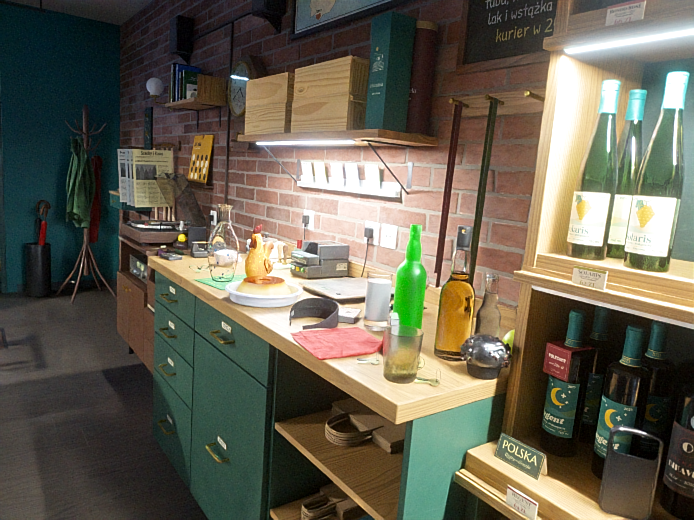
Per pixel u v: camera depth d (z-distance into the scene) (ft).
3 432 7.902
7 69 14.799
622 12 2.845
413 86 5.294
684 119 3.599
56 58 15.446
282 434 4.513
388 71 5.003
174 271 6.281
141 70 14.528
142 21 14.295
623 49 3.471
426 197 5.674
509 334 3.879
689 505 2.857
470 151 5.161
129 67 15.542
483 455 3.422
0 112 14.889
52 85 15.503
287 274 6.624
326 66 5.762
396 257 6.114
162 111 13.133
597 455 3.253
